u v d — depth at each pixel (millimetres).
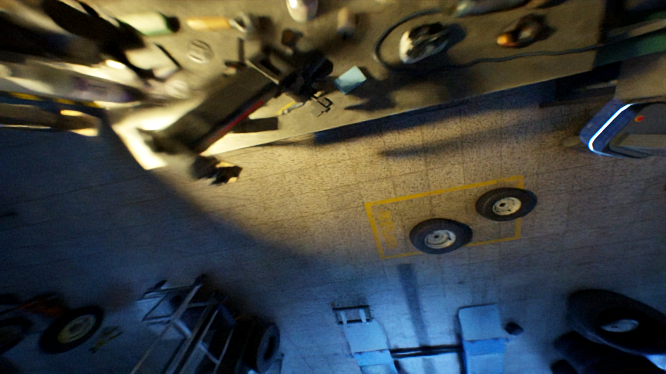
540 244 1845
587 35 512
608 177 1569
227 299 2224
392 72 553
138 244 1923
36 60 268
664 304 2143
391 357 2555
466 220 1752
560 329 2344
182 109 601
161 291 1926
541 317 2262
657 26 576
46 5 235
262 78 276
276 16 506
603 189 1611
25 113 455
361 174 1592
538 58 534
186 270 2053
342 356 2647
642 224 1739
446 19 503
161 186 1665
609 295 1921
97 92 493
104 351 2691
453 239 1710
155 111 605
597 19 498
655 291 2066
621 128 1190
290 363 2737
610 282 2025
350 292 2146
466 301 2174
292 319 2349
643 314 1926
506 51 529
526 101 1357
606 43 678
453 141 1474
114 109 604
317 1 463
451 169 1563
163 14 489
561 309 2202
